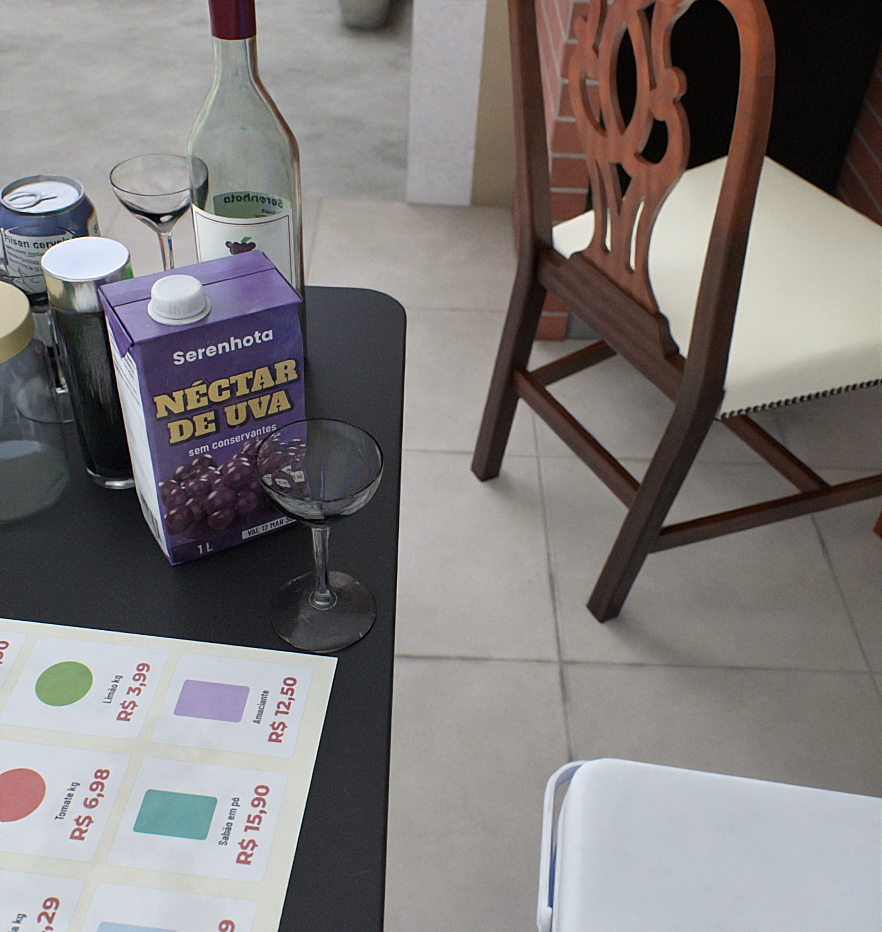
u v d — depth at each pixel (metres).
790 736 1.463
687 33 2.226
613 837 0.964
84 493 0.687
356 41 3.302
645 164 1.271
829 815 0.993
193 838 0.513
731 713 1.486
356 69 3.136
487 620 1.588
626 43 2.239
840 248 1.550
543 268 1.587
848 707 1.505
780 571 1.697
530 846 1.320
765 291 1.474
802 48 2.247
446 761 1.404
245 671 0.588
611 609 1.583
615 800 0.992
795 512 1.595
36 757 0.541
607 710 1.479
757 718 1.482
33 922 0.479
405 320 0.856
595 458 1.560
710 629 1.599
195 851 0.508
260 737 0.557
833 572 1.702
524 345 1.680
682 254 1.545
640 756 1.426
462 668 1.519
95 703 0.567
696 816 0.984
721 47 2.245
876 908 0.927
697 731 1.461
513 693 1.491
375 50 3.255
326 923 0.486
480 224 2.483
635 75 2.283
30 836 0.509
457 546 1.699
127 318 0.549
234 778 0.538
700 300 1.249
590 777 1.009
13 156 2.609
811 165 2.420
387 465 0.723
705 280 1.224
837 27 2.218
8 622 0.604
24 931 0.475
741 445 1.928
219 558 0.651
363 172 2.647
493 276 2.315
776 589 1.667
